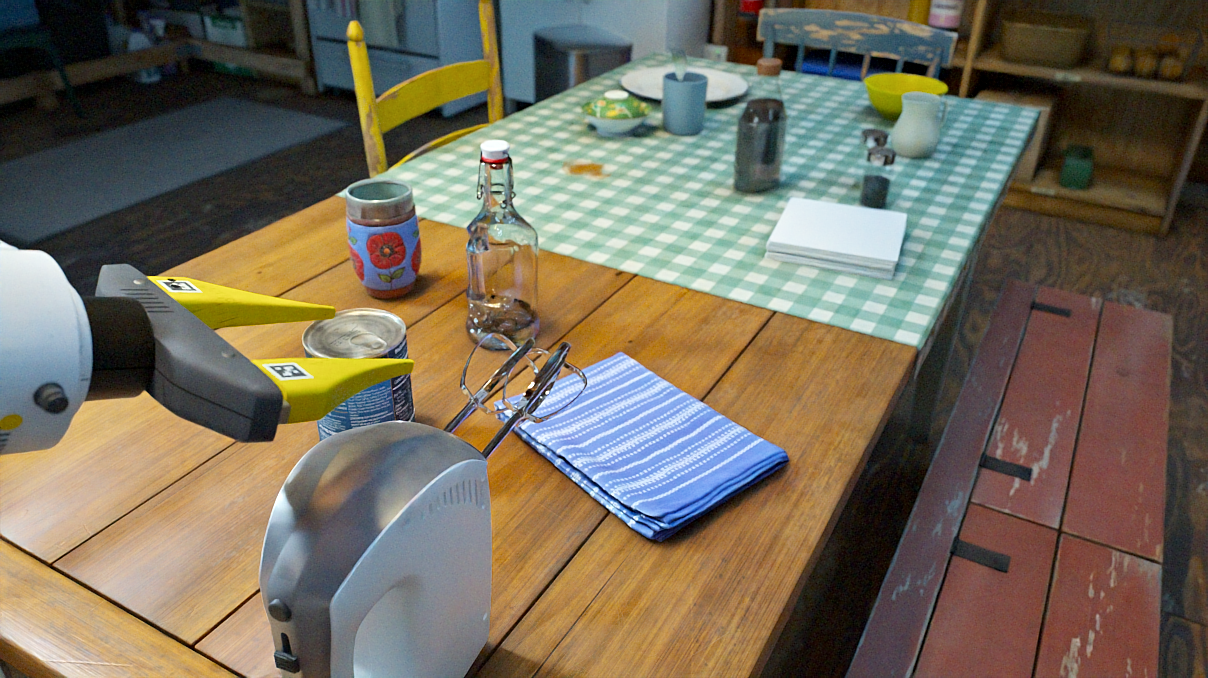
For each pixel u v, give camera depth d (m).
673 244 1.240
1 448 0.378
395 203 1.028
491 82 1.737
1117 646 1.043
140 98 4.320
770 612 0.683
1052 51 3.112
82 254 2.876
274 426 0.413
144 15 4.603
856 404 0.922
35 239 2.950
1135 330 1.676
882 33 1.978
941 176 1.488
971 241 1.269
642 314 1.074
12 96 3.932
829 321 1.065
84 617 0.666
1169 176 3.378
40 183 3.364
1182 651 1.609
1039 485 1.288
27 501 0.773
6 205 3.183
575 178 1.446
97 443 0.843
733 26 4.094
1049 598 1.106
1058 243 3.101
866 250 1.173
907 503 1.934
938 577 1.131
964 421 1.418
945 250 1.241
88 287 2.688
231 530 0.747
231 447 0.841
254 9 4.516
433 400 0.912
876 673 1.004
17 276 0.373
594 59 3.072
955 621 1.070
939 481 1.291
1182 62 3.227
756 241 1.254
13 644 0.644
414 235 1.065
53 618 0.665
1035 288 1.814
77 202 3.219
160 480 0.800
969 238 1.277
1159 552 1.177
